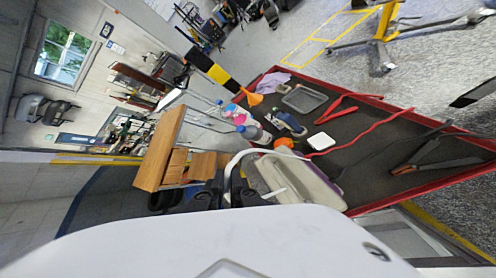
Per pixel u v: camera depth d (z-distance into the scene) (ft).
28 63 11.673
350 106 1.545
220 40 13.974
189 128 10.026
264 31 9.046
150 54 14.465
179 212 0.206
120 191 6.767
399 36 3.962
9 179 3.725
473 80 2.791
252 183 4.955
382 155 1.222
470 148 0.962
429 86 3.152
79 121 17.379
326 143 1.461
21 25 9.998
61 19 10.474
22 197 4.488
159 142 3.742
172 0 11.809
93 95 15.572
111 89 15.775
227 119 7.543
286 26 7.710
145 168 3.592
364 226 2.581
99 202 5.929
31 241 4.194
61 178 4.455
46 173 4.046
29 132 16.180
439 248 2.039
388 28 3.627
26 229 4.300
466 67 2.922
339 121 1.552
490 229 2.095
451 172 0.969
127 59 14.062
